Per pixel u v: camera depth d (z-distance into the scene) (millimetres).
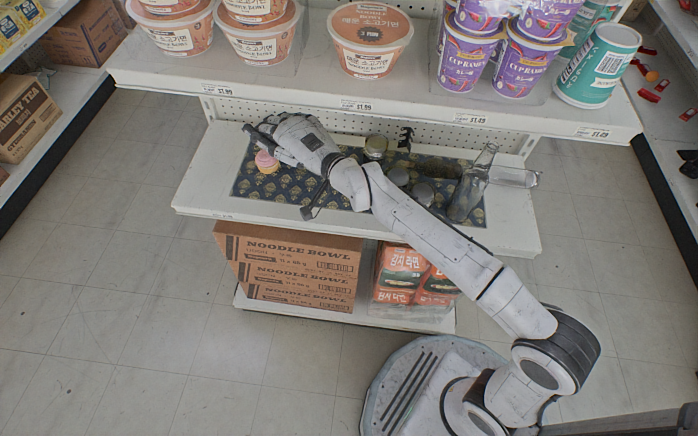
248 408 1424
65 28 2080
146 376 1473
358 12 611
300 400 1448
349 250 1031
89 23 2165
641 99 2352
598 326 1671
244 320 1617
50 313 1598
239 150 1000
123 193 1976
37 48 2286
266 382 1479
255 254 1128
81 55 2220
